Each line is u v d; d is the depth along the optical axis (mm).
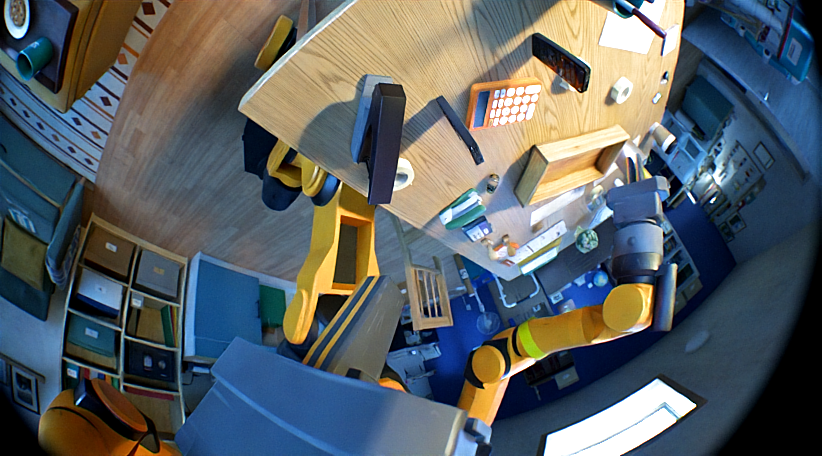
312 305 467
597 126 495
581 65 238
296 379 66
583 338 273
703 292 1772
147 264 1449
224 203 1444
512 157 487
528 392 2859
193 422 53
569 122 457
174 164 1153
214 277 1709
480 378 364
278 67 271
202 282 1592
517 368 355
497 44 308
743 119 1107
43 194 656
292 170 977
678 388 723
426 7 259
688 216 2495
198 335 1300
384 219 1935
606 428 1190
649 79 426
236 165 1272
